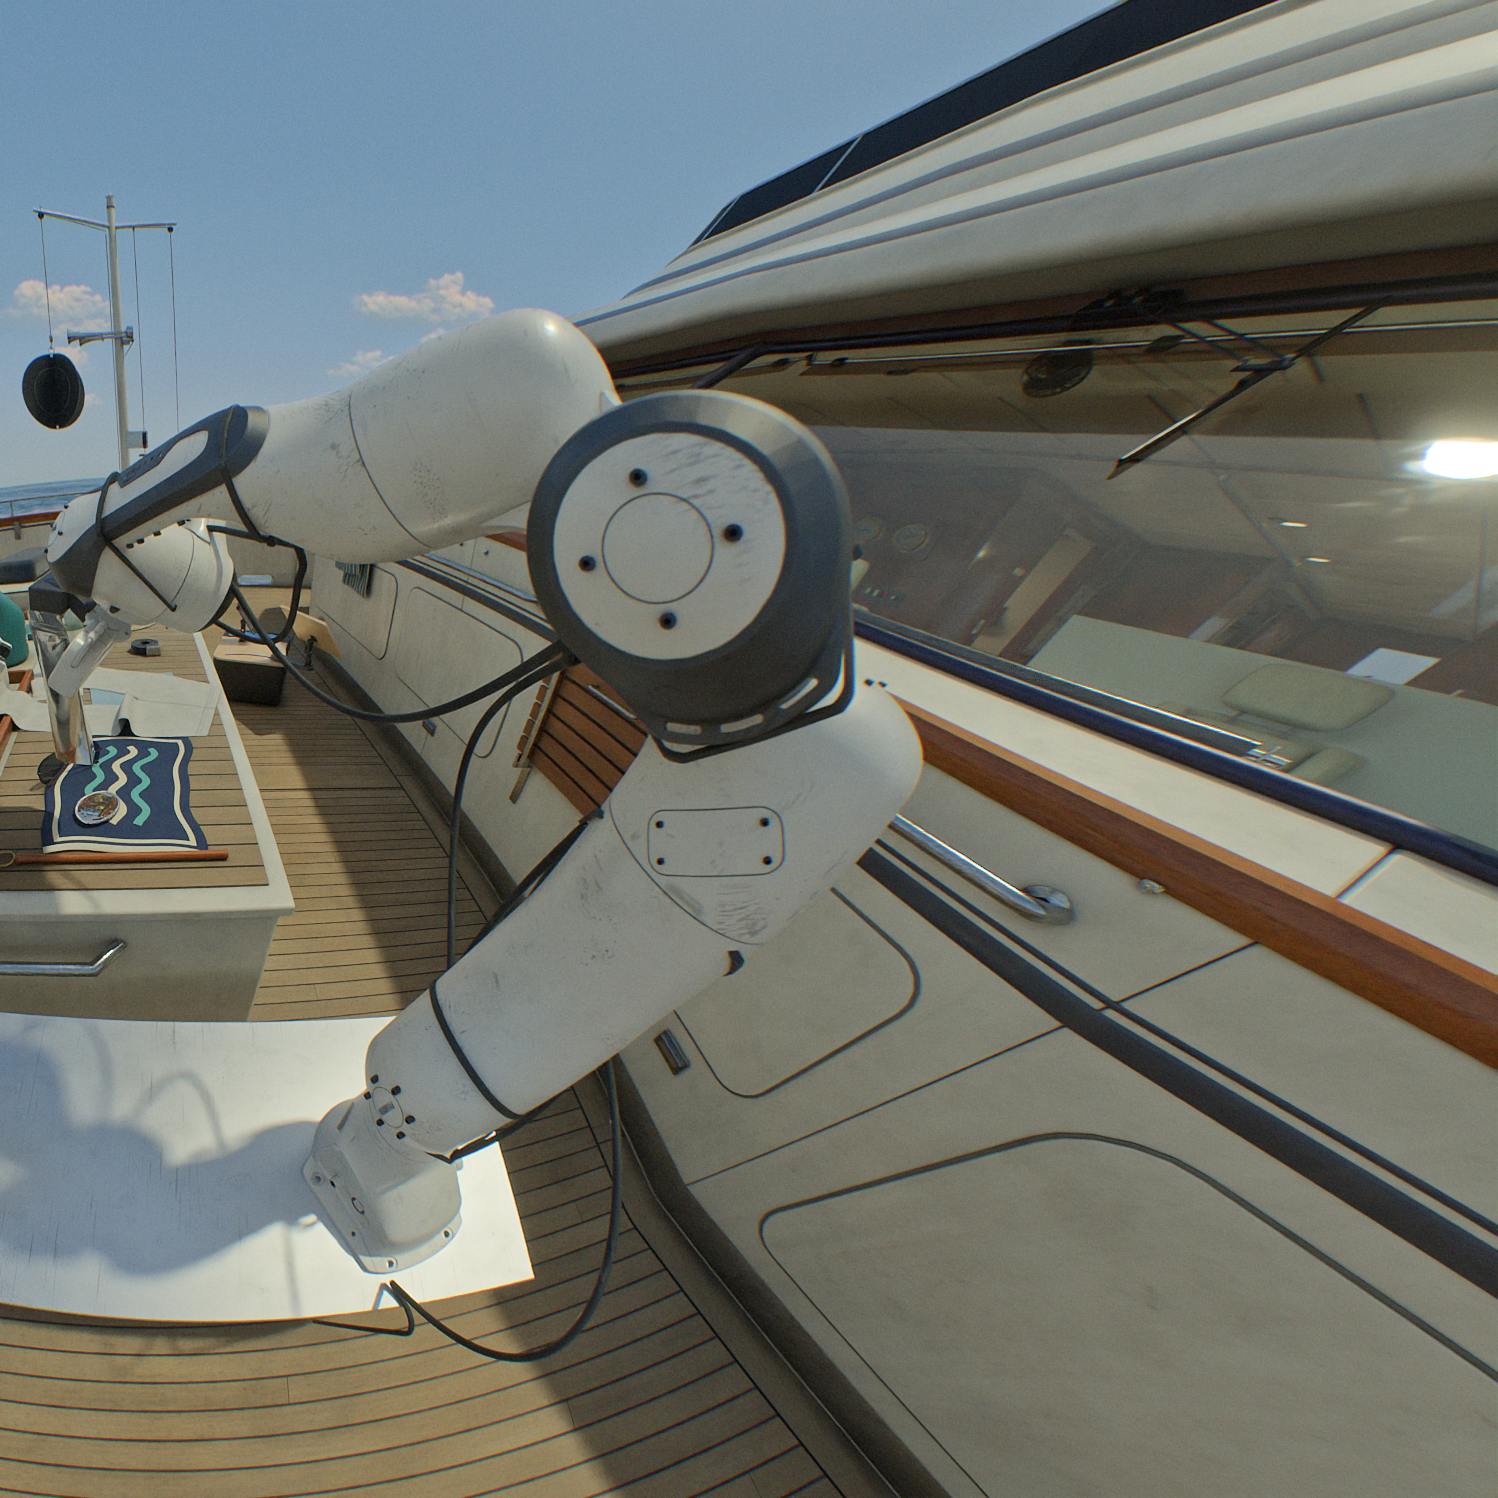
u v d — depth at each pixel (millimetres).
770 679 77
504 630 1266
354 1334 595
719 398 59
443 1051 244
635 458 80
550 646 192
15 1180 510
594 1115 805
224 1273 414
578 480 98
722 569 72
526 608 1147
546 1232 647
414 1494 362
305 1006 1181
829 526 51
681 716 109
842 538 51
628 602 98
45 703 1262
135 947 784
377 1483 388
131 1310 390
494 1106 218
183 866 767
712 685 90
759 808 105
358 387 186
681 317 764
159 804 892
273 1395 533
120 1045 654
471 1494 341
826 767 83
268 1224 452
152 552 383
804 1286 310
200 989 863
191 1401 541
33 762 1034
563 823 1085
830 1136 328
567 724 1048
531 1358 185
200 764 991
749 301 561
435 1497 351
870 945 321
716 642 82
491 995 237
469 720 1511
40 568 2036
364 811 1783
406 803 1806
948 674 254
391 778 1942
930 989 242
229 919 735
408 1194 383
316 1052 619
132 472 312
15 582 2021
